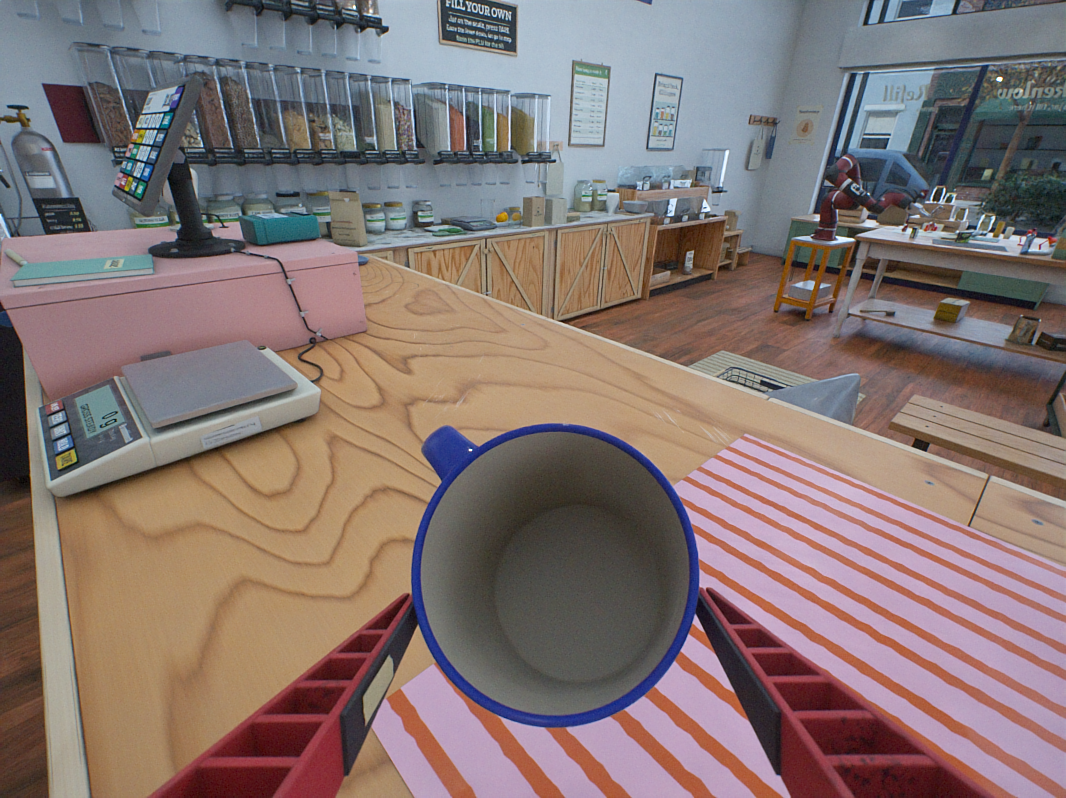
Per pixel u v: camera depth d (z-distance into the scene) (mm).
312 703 105
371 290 1207
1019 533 490
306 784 83
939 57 5037
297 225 932
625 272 4378
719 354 3529
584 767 295
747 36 5263
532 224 3471
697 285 5303
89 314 665
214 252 820
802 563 446
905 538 478
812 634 381
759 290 5184
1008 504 530
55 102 2087
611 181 4615
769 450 611
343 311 905
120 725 310
